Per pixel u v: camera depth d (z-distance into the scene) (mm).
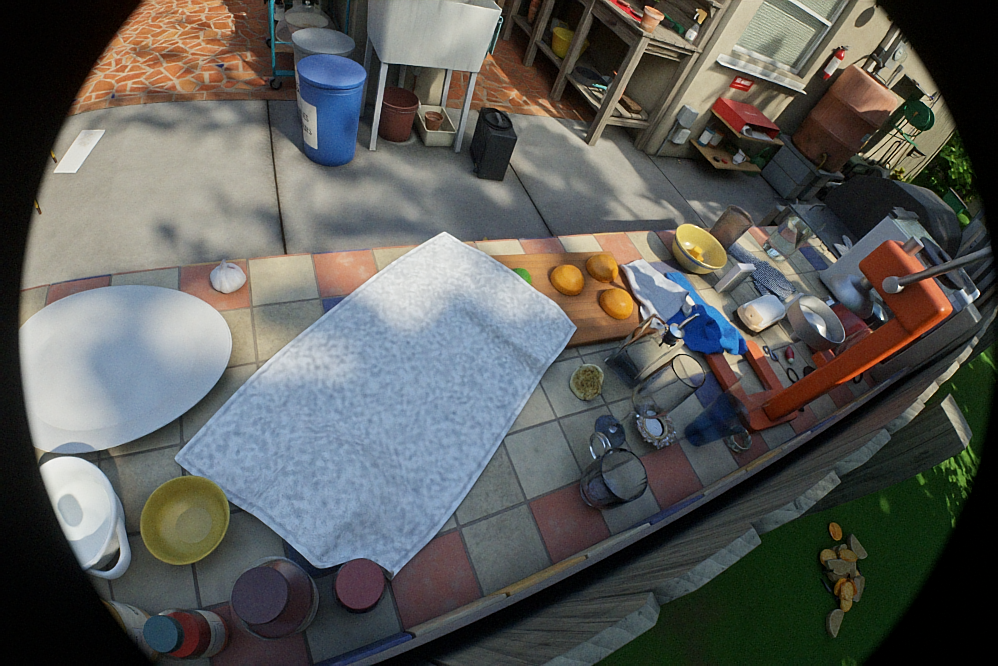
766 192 3910
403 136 2494
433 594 502
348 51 2065
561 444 678
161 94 2148
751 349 937
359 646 446
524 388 712
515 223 2408
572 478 650
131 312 566
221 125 2143
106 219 1604
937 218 1484
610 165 3163
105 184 1697
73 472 394
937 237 1433
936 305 539
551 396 724
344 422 583
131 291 570
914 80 3693
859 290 653
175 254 1627
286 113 2363
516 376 721
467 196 2414
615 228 2694
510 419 669
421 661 421
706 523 535
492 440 640
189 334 580
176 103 2141
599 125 3108
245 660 400
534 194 2631
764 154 4124
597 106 3129
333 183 2142
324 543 460
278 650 417
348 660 360
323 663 388
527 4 4067
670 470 712
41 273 1366
